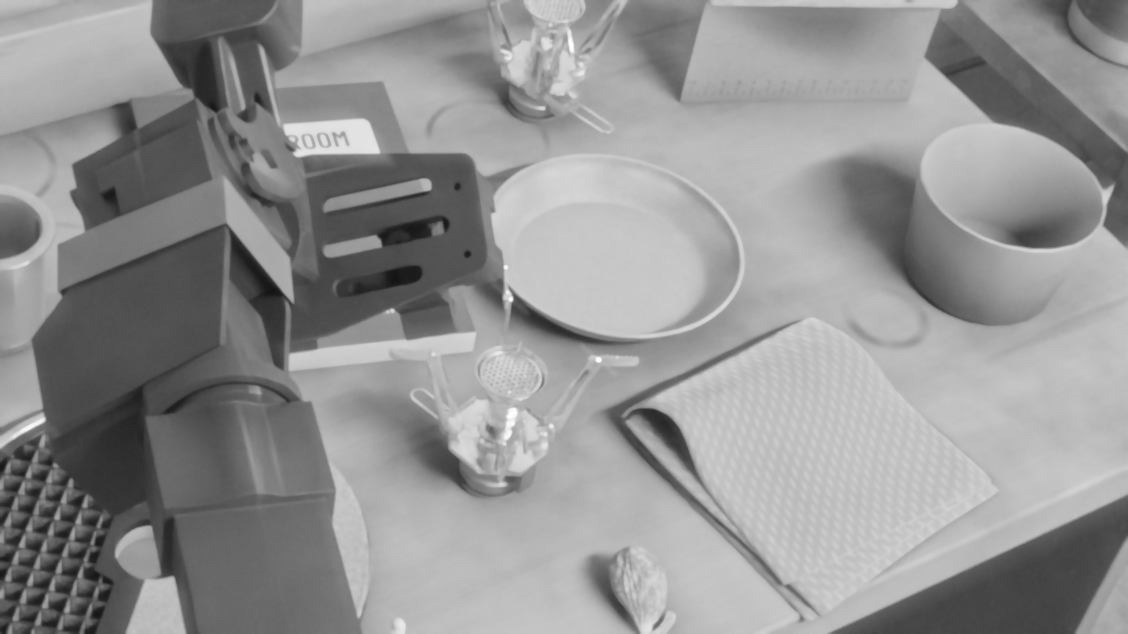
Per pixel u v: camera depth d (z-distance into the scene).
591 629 1.081
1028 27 1.566
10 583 1.029
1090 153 1.515
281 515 0.583
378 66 1.356
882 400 1.204
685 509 1.145
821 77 1.387
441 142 1.316
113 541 1.054
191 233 0.636
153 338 0.618
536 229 1.269
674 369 1.215
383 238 0.802
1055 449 1.220
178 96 1.282
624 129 1.352
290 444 0.598
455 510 1.120
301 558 0.574
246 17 0.760
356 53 1.361
